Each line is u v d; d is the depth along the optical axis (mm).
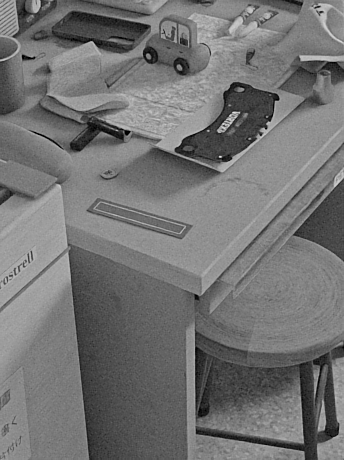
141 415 1607
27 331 1351
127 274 1444
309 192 1535
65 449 1541
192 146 1545
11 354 1338
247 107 1615
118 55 1769
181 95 1667
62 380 1466
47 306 1370
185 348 1464
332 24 1708
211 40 1792
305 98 1654
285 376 2220
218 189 1488
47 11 1882
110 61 1756
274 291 1751
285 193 1491
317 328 1682
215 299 1444
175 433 1583
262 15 1821
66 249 1360
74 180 1517
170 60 1717
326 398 2022
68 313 1420
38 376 1410
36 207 1281
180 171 1524
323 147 1556
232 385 2207
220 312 1718
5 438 1392
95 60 1727
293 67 1717
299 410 2149
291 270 1788
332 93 1636
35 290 1334
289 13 1860
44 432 1473
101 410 1660
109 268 1459
